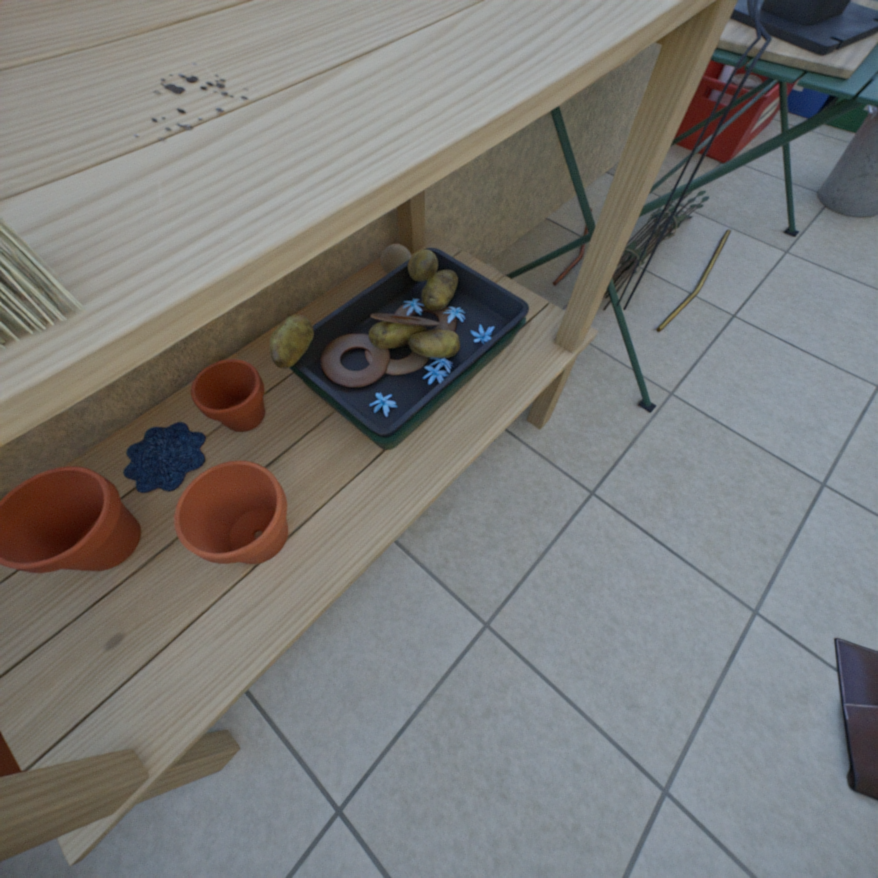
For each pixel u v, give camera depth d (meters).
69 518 0.675
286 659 0.889
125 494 0.740
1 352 0.185
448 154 0.276
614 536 1.028
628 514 1.056
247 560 0.633
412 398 0.802
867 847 0.778
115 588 0.671
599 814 0.782
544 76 0.316
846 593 0.977
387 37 0.342
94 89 0.290
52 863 0.747
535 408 1.116
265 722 0.836
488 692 0.868
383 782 0.796
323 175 0.252
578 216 1.621
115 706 0.592
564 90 0.328
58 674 0.610
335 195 0.243
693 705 0.865
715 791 0.803
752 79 1.858
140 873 0.739
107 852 0.751
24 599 0.655
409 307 0.903
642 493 1.083
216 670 0.613
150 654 0.622
